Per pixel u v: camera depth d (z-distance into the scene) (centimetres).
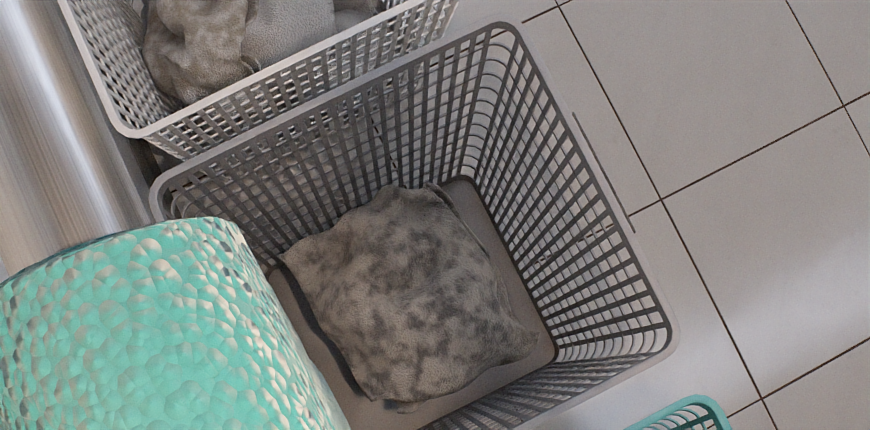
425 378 157.6
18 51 18.6
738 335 185.3
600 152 188.9
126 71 152.2
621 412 183.6
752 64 191.1
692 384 184.2
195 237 18.1
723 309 185.8
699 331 185.3
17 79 18.5
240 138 131.7
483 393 183.5
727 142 189.3
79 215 18.2
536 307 184.7
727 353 184.9
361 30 133.5
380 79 133.9
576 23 191.7
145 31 188.0
